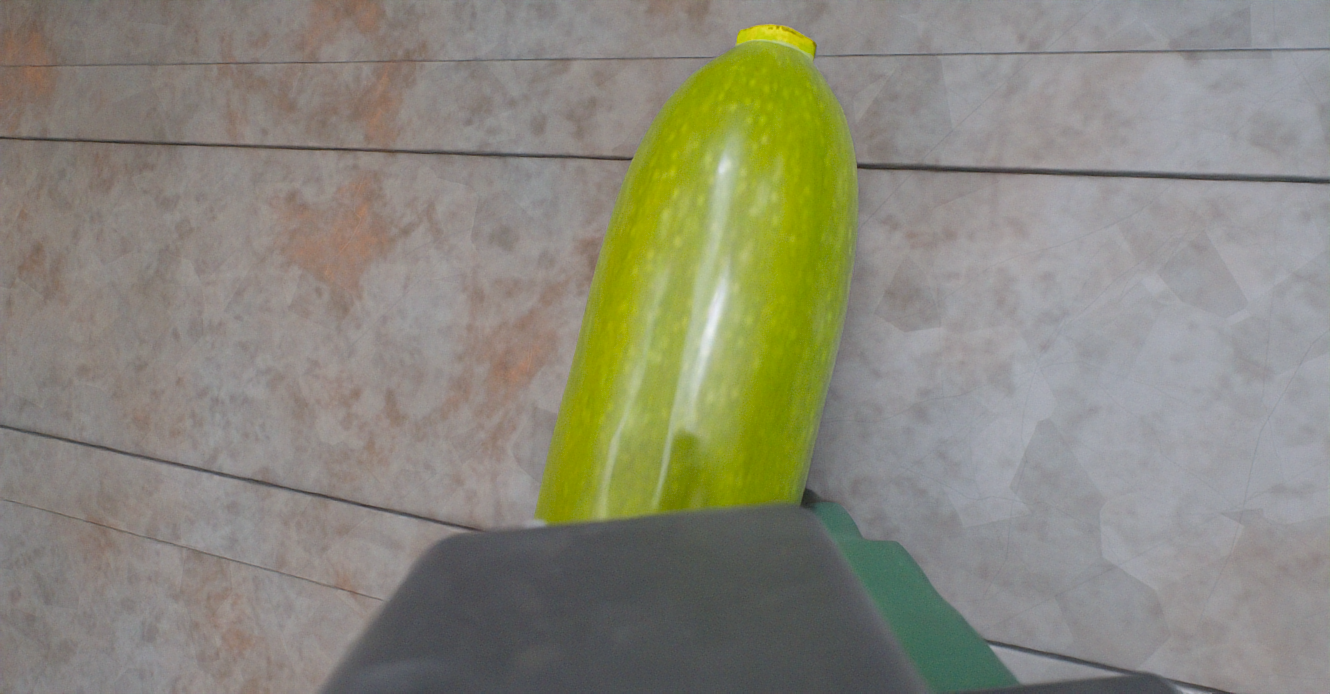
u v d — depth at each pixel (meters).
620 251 0.130
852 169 0.133
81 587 0.236
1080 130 0.145
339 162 0.205
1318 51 0.133
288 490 0.206
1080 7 0.147
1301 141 0.133
